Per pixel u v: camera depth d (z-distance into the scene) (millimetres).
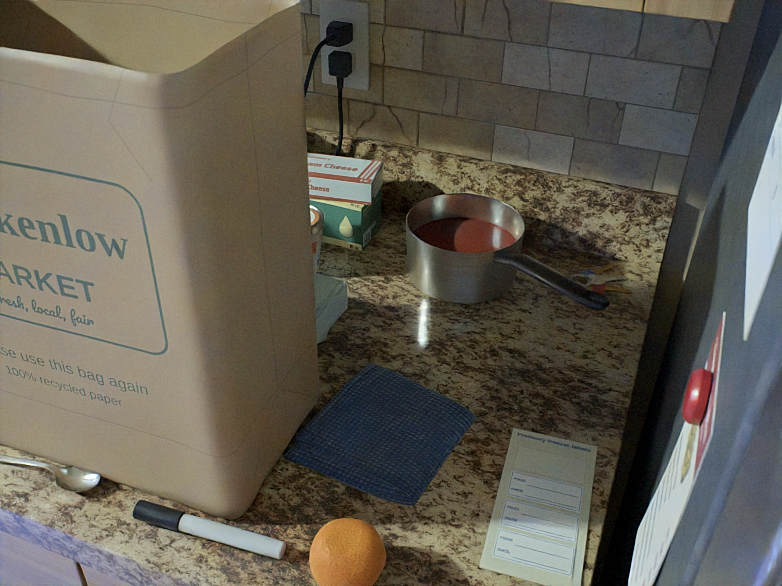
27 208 546
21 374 659
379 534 668
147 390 612
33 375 654
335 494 703
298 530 670
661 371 991
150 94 451
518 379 833
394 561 647
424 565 644
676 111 911
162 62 648
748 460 277
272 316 648
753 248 389
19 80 486
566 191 1003
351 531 614
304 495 702
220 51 485
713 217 739
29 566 796
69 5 650
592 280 981
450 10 946
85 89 471
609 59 907
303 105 612
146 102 455
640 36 882
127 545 656
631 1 543
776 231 329
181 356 573
